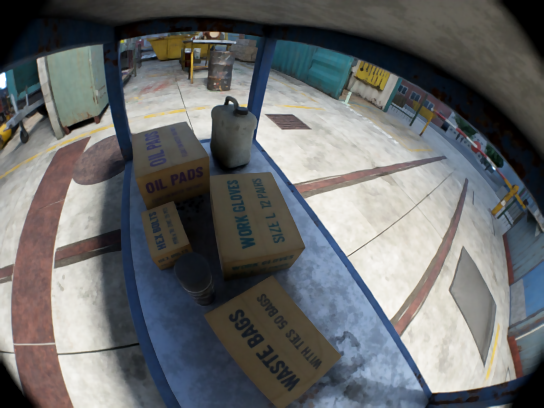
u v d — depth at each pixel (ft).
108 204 2.530
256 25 1.686
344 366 1.173
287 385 0.822
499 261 4.230
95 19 0.386
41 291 1.102
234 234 1.394
